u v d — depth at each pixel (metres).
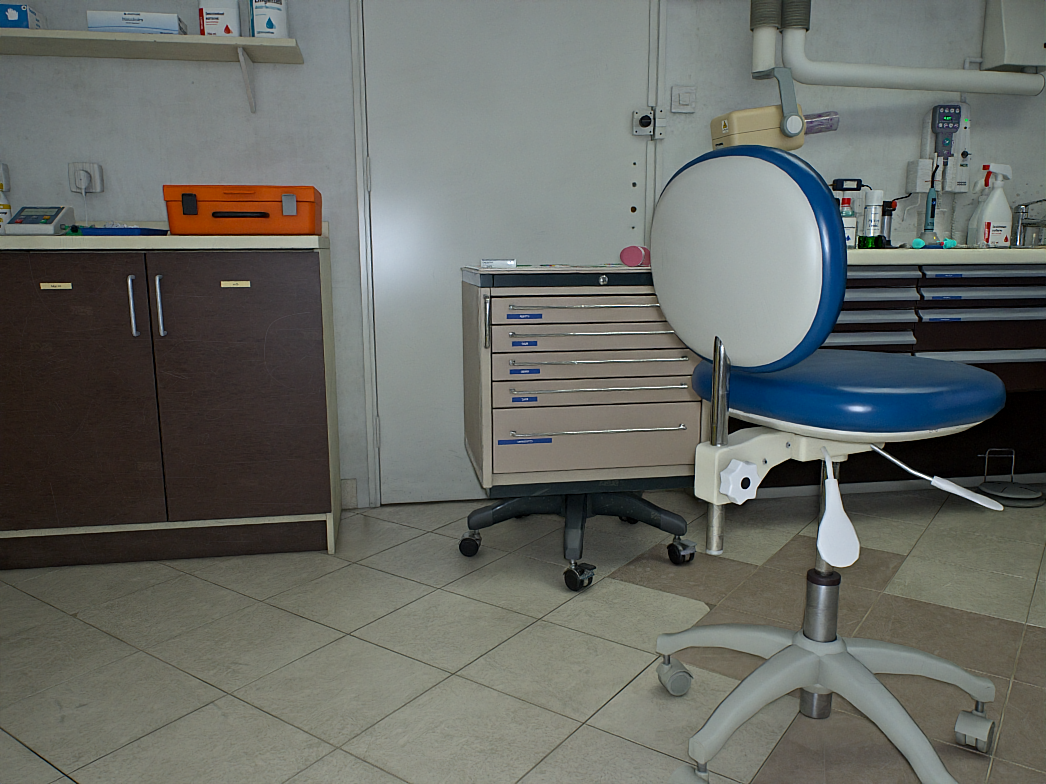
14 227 2.140
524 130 2.554
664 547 2.309
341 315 2.562
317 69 2.424
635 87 2.587
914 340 2.317
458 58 2.484
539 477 2.047
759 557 2.231
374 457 2.657
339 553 2.274
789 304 1.028
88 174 2.327
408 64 2.463
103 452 2.101
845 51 2.678
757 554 2.253
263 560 2.224
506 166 2.564
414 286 2.583
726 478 1.138
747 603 1.941
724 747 1.379
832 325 1.033
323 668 1.646
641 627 1.819
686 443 2.079
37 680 1.605
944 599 1.958
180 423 2.120
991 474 2.899
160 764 1.340
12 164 2.335
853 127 2.728
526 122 2.550
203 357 2.100
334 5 2.401
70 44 2.171
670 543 2.187
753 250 1.050
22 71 2.298
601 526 2.487
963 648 1.717
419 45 2.459
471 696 1.540
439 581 2.078
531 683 1.586
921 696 1.534
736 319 1.106
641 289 1.988
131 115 2.364
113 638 1.778
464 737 1.410
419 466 2.689
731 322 1.117
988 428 2.864
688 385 2.052
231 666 1.656
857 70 2.524
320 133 2.457
